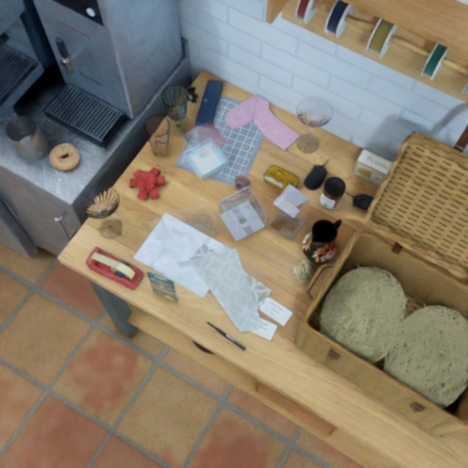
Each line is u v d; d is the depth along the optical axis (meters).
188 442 2.503
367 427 1.706
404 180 1.591
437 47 1.443
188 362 2.628
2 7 1.727
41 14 1.797
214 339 1.795
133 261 1.887
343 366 1.670
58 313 2.706
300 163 2.031
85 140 2.007
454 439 1.699
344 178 2.011
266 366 1.766
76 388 2.582
